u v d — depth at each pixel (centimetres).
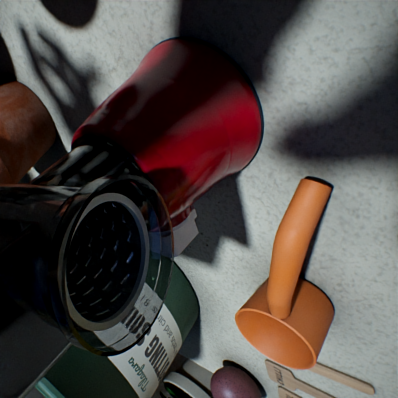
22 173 43.6
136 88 24.0
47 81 40.1
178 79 24.0
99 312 21.2
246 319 36.8
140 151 21.9
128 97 23.6
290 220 25.1
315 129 24.2
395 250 26.1
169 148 22.5
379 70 19.7
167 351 46.5
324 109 23.0
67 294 17.2
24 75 42.3
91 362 39.1
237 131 25.2
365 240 27.2
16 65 42.0
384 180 23.4
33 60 39.3
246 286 41.0
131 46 29.6
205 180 25.0
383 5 17.8
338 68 21.0
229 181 32.2
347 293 31.9
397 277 27.5
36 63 39.3
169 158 22.5
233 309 46.2
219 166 25.4
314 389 45.5
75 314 17.7
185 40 25.6
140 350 42.7
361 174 24.2
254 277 39.0
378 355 34.4
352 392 41.1
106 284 23.0
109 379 39.9
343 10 19.0
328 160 25.0
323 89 22.3
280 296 28.1
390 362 34.0
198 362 66.5
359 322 33.2
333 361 39.7
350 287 31.2
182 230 29.2
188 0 24.1
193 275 47.1
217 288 45.3
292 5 20.4
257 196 31.2
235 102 24.6
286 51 22.2
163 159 22.4
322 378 43.3
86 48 33.0
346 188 25.5
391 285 28.3
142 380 43.2
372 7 18.1
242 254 37.7
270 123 26.0
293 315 31.3
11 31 38.5
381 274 28.3
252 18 22.2
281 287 27.5
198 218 38.5
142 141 22.1
